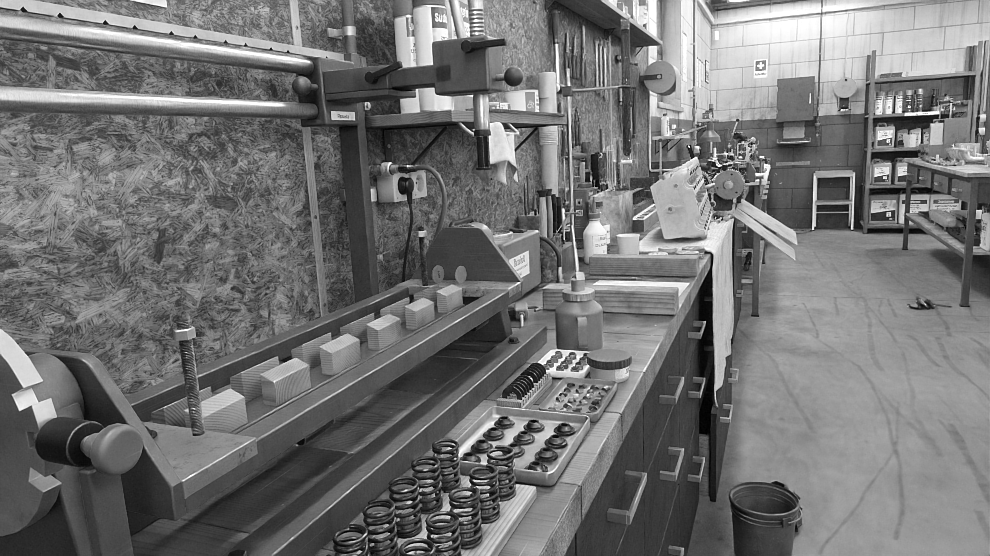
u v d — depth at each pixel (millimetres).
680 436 1672
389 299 1033
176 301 987
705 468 2136
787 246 2913
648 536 1265
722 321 2189
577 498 664
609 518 936
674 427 1565
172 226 977
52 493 417
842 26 7950
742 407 3086
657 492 1353
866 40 7887
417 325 909
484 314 938
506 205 2178
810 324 4335
